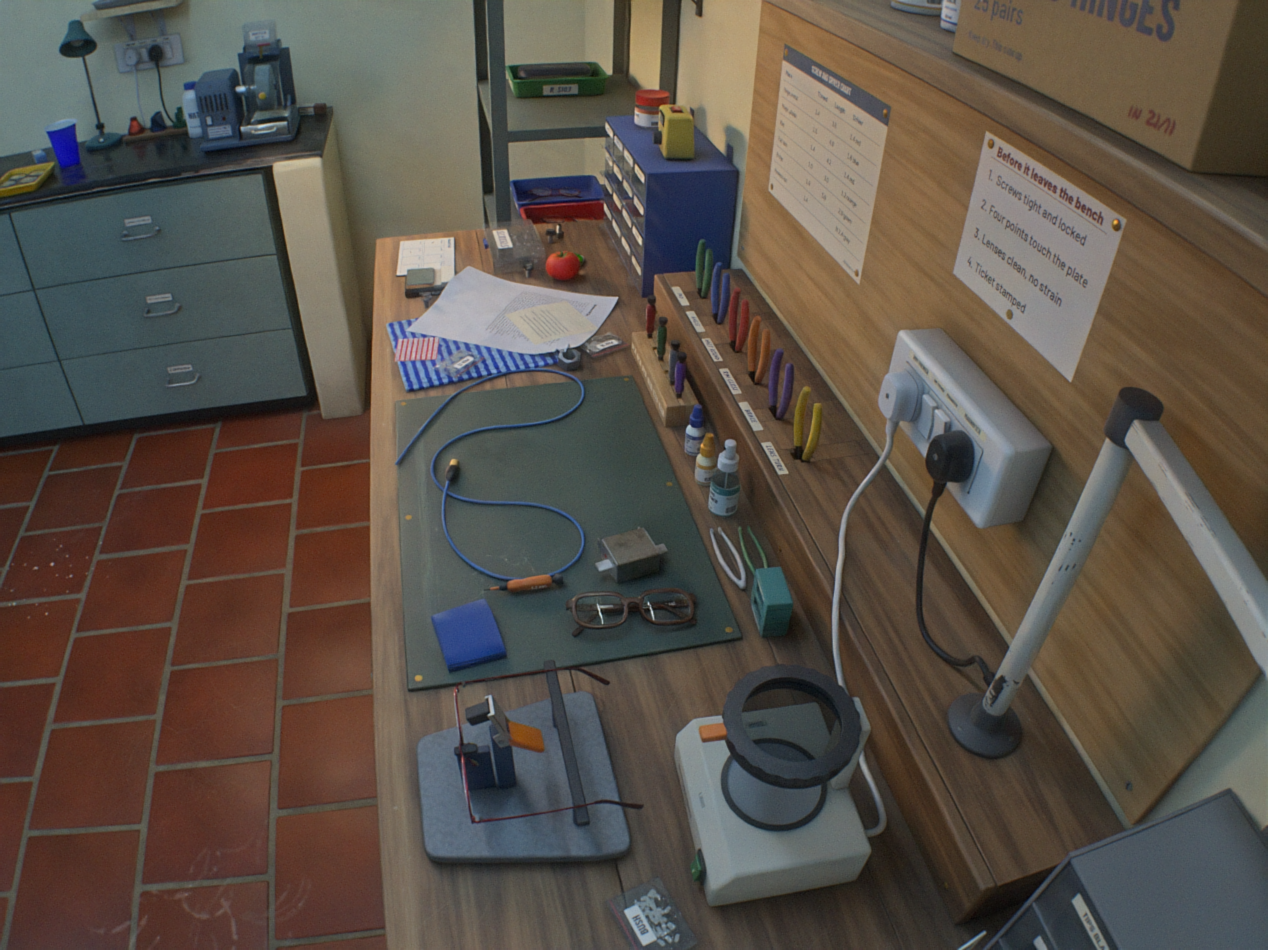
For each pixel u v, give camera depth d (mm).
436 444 1106
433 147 2495
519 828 688
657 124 1469
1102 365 604
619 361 1284
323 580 1997
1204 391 507
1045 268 651
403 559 943
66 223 1952
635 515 1013
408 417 1150
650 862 686
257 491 2235
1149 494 570
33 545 2028
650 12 1699
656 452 1107
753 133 1221
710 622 889
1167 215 323
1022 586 737
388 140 2447
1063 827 633
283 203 2065
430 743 749
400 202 2579
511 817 633
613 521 1004
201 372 2324
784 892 654
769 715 733
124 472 2277
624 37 1908
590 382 1228
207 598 1930
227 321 2250
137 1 1898
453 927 634
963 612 817
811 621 888
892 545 889
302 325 2482
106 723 1638
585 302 1421
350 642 1856
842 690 642
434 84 2376
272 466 2319
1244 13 285
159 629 1847
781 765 589
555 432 1134
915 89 791
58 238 1969
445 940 625
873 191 907
